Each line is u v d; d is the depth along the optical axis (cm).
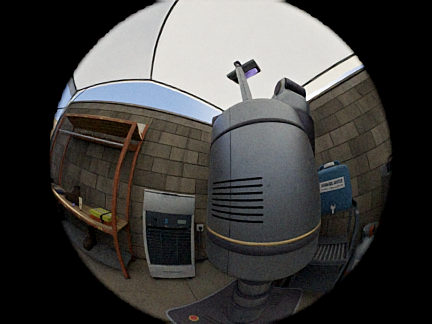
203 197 131.4
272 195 14.3
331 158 71.0
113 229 37.2
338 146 63.1
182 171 128.4
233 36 59.2
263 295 10.1
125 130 78.6
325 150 79.3
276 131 17.8
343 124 54.8
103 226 32.7
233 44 70.9
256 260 11.0
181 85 143.6
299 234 10.9
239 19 33.4
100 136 74.7
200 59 97.1
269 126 18.5
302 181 14.1
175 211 75.2
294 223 11.8
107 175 74.2
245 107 22.3
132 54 57.3
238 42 66.7
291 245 10.3
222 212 18.0
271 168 15.8
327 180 44.3
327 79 56.9
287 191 13.9
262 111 20.2
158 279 38.7
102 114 77.5
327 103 71.2
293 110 21.8
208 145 159.6
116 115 93.1
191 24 41.9
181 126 145.7
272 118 18.8
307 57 52.0
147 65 94.3
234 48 76.4
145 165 105.9
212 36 61.9
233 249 13.6
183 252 64.2
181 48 78.5
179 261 59.0
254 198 15.3
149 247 52.1
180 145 136.8
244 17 29.2
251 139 19.0
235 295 13.7
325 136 79.2
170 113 140.1
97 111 70.7
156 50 72.7
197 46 76.8
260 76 108.0
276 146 16.8
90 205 46.0
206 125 169.4
